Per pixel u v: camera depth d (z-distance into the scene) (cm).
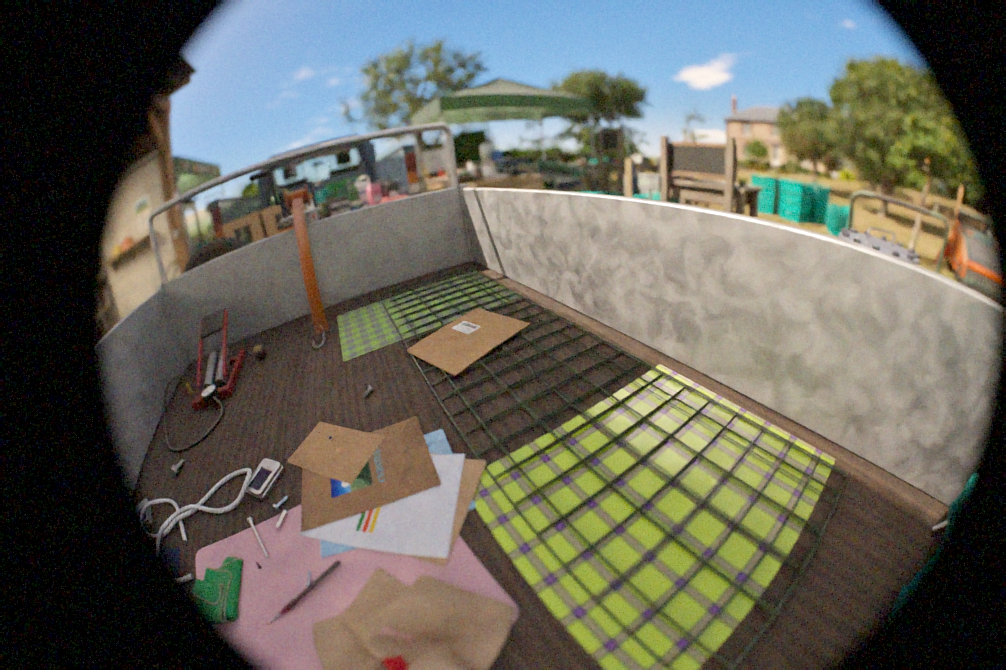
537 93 599.9
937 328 25.6
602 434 57.2
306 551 34.7
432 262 147.3
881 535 26.3
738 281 55.0
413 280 141.8
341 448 55.2
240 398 68.7
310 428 60.3
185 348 84.3
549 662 24.5
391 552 37.1
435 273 147.4
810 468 42.0
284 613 24.3
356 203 217.5
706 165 283.7
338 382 75.8
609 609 30.1
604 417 61.0
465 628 27.5
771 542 33.2
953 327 23.0
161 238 220.0
